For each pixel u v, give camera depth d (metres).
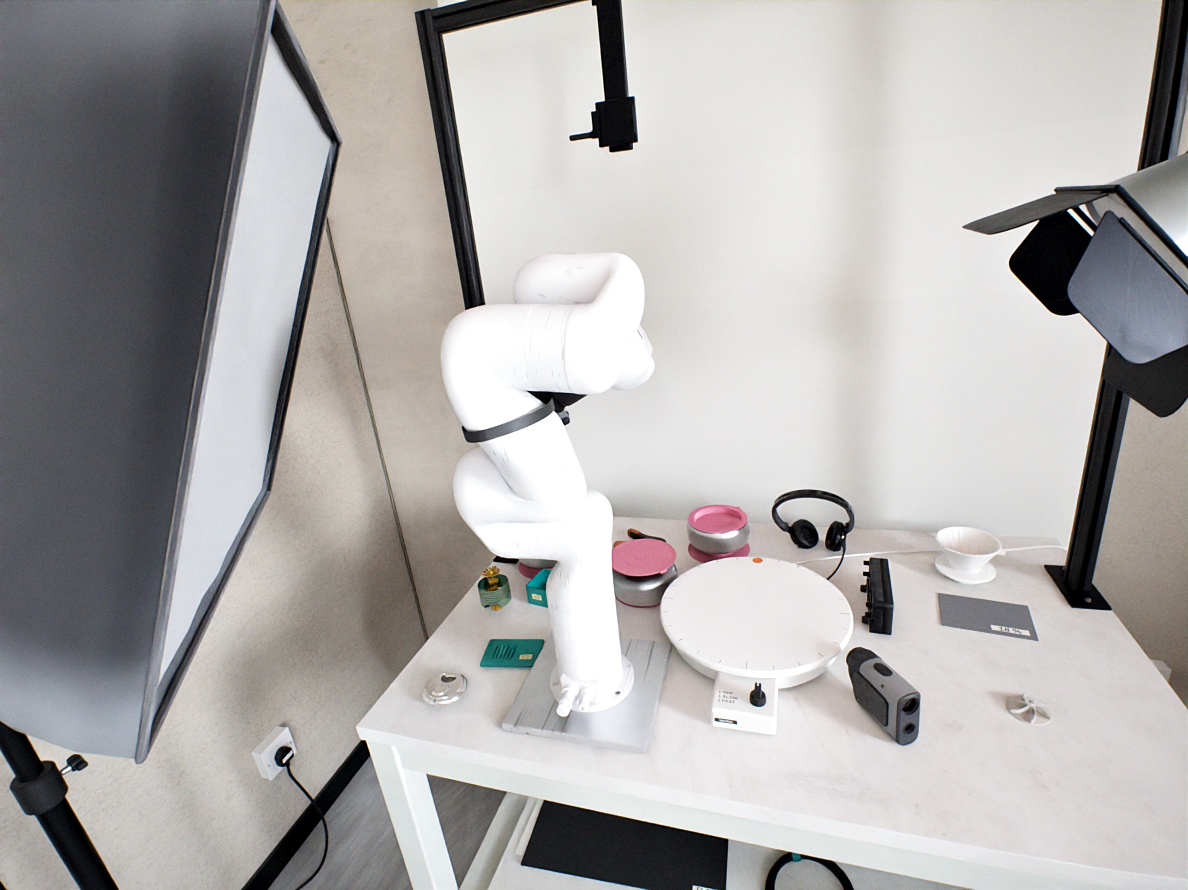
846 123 1.090
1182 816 0.616
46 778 0.687
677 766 0.747
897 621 0.956
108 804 1.069
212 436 0.549
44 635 0.416
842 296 1.194
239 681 1.331
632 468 1.468
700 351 1.318
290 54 0.464
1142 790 0.649
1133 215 0.591
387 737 0.851
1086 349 1.098
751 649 0.857
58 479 0.395
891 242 1.134
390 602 1.843
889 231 1.129
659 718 0.823
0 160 0.354
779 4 1.057
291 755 1.403
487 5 0.936
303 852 1.470
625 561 1.084
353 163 1.495
